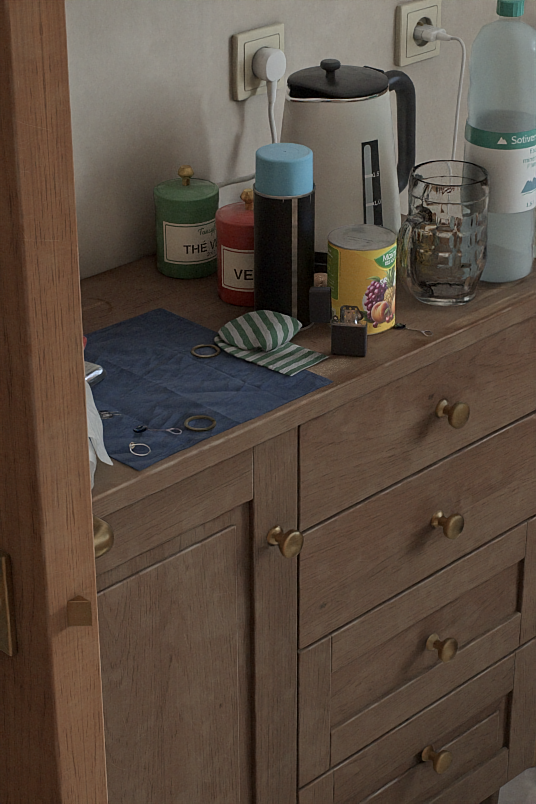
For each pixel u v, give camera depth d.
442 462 2.119
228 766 2.013
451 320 2.065
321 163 2.123
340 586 2.052
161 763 1.927
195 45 2.196
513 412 2.192
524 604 2.351
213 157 2.277
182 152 2.236
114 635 1.811
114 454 1.782
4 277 1.036
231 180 2.261
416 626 2.201
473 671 2.314
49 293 1.039
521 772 2.486
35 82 0.984
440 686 2.269
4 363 1.065
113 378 1.931
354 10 2.376
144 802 1.928
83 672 1.160
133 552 1.788
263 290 2.021
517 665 2.388
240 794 2.053
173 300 2.118
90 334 2.031
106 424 1.837
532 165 2.096
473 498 2.189
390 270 2.012
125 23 2.107
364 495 2.030
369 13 2.398
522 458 2.238
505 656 2.365
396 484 2.071
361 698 2.165
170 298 2.123
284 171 1.953
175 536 1.826
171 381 1.924
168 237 2.154
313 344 2.009
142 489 1.751
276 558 1.953
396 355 1.983
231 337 1.998
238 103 2.278
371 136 2.122
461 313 2.082
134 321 2.062
